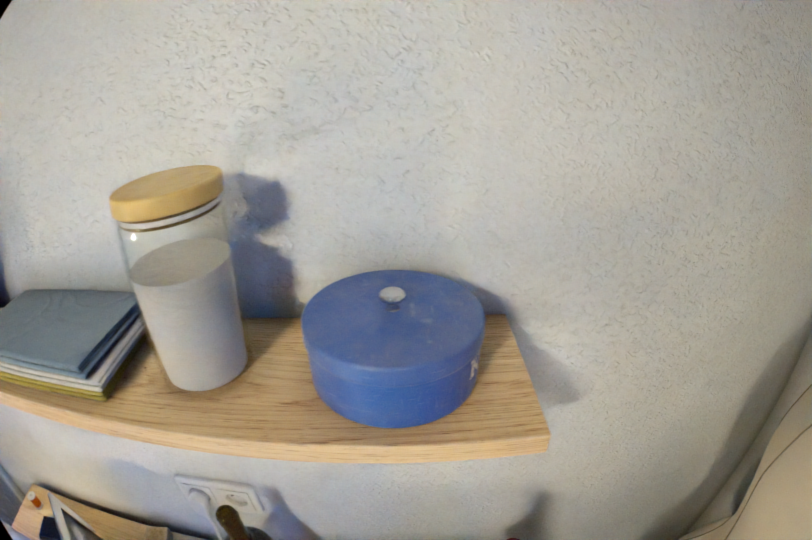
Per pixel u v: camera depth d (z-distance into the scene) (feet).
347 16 1.085
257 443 0.986
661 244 1.457
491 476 1.979
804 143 1.268
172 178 0.986
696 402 1.886
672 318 1.615
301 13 1.069
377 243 1.404
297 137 1.238
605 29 1.114
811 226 1.456
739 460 2.289
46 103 1.062
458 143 1.274
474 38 1.132
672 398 1.844
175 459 1.879
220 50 1.093
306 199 1.326
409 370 0.959
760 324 1.692
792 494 0.721
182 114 1.169
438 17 1.100
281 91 1.171
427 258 1.437
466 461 1.909
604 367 1.701
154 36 1.038
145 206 0.837
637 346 1.665
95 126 1.140
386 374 0.958
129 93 1.111
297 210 1.340
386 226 1.380
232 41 1.085
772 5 1.002
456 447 1.012
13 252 1.308
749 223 1.434
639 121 1.251
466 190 1.341
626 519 2.396
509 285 1.497
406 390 0.993
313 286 1.461
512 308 1.539
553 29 1.119
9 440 1.943
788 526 0.684
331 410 1.105
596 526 2.380
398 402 1.007
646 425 1.915
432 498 2.040
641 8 1.074
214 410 1.067
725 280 1.552
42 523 1.768
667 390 1.812
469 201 1.357
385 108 1.216
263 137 1.229
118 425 0.966
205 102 1.161
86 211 1.273
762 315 1.666
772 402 2.023
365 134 1.248
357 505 2.048
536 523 2.257
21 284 1.382
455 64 1.166
